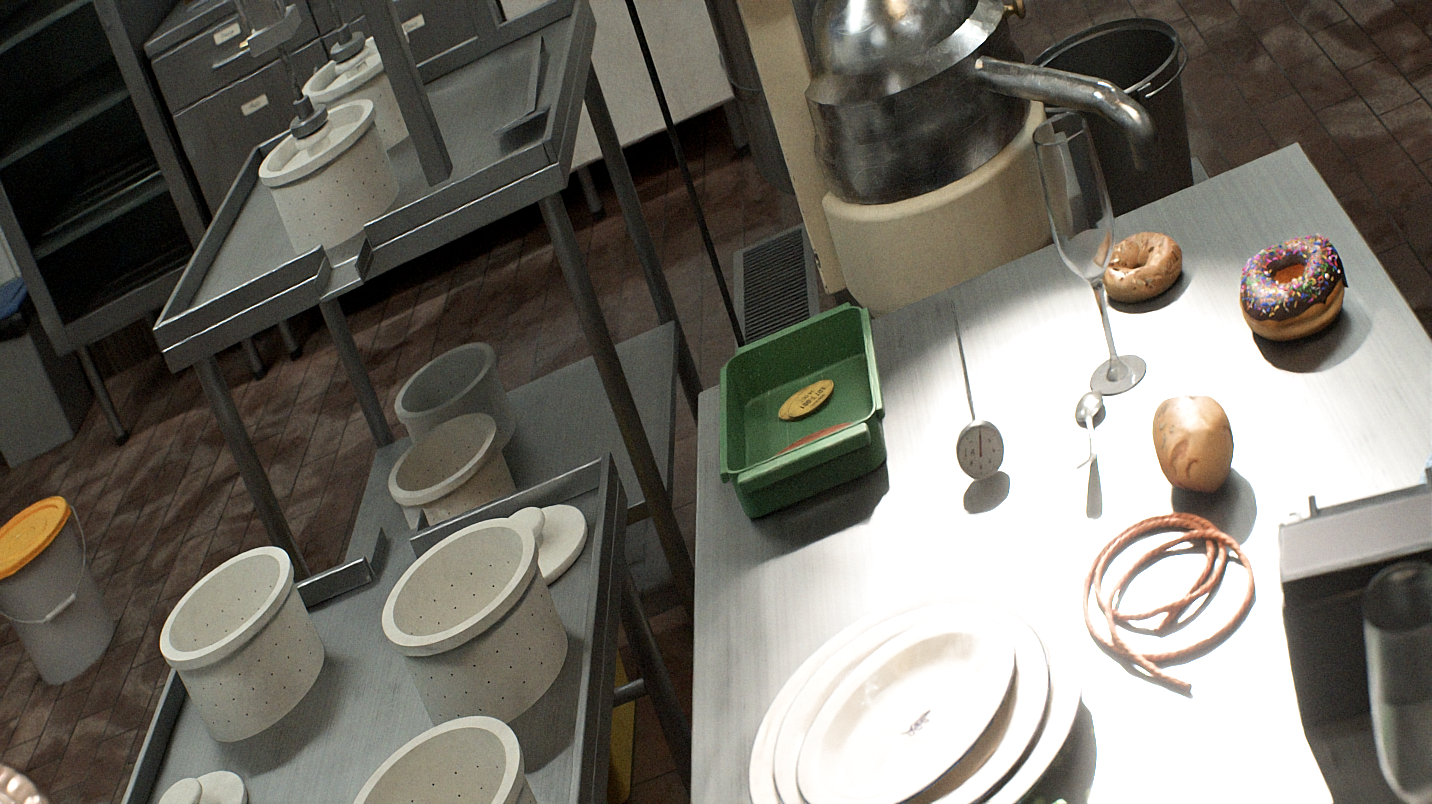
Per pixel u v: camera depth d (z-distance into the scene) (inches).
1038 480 60.25
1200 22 167.93
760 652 59.23
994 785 47.66
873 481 64.52
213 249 121.85
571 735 82.68
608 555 93.04
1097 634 52.32
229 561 99.77
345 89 121.28
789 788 51.13
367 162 111.71
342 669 96.17
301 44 180.68
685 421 147.68
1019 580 56.41
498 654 84.46
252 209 127.06
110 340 220.03
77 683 157.04
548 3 130.66
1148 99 98.86
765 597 61.62
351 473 167.24
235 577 99.71
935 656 53.43
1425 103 137.80
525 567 85.31
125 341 220.10
